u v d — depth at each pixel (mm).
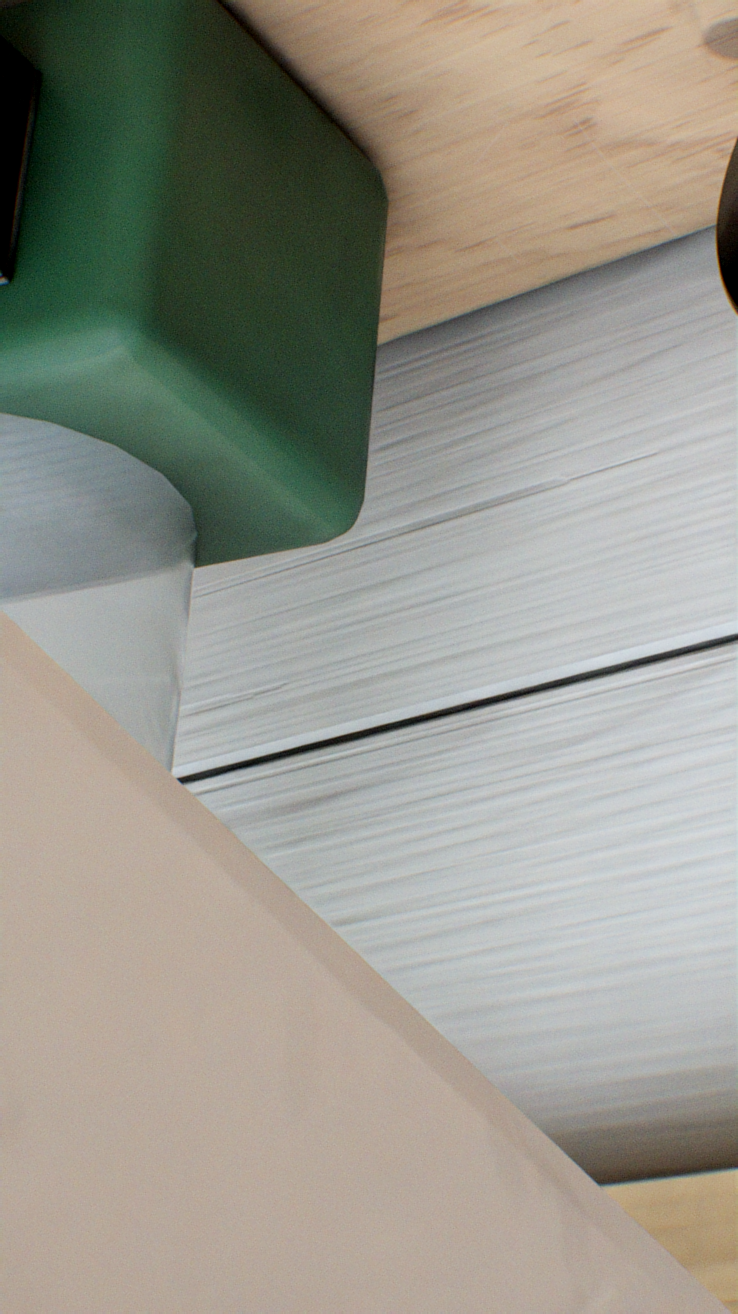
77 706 83
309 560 581
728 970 480
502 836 522
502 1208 82
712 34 484
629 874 501
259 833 562
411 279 560
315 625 573
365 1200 76
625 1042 488
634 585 524
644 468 532
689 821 496
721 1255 434
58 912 73
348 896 541
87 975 72
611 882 502
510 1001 507
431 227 544
